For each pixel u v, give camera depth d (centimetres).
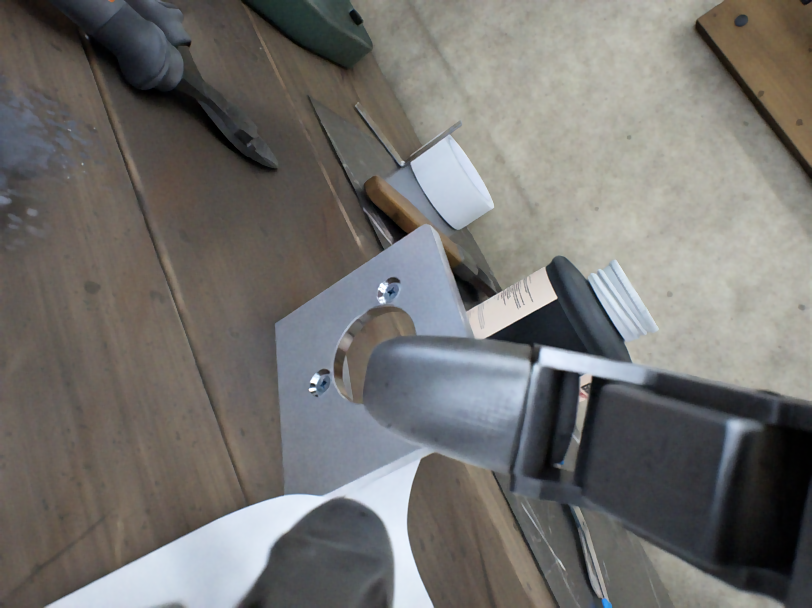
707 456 7.2
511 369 9.6
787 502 7.5
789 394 53.0
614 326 32.2
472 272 50.0
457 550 25.7
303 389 20.0
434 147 57.2
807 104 52.3
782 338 53.5
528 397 9.5
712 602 54.7
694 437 7.3
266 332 22.1
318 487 17.5
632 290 31.2
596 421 8.9
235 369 19.5
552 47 65.3
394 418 10.2
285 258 26.5
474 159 68.8
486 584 26.3
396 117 66.4
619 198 60.9
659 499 7.6
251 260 23.9
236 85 32.2
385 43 75.6
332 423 18.4
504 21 68.2
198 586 13.9
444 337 10.6
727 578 7.2
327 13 46.2
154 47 22.3
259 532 16.2
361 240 35.9
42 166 16.9
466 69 70.0
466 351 10.0
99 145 19.6
